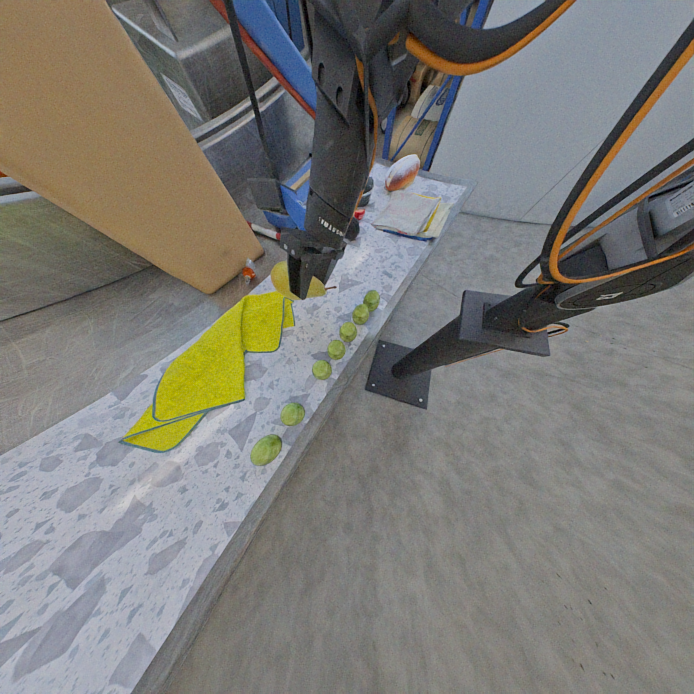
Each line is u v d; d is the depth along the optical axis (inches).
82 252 14.72
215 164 17.51
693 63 46.78
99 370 13.16
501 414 40.29
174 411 11.66
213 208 13.43
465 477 35.81
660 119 50.08
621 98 49.52
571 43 47.97
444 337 19.58
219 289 16.11
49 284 14.65
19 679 9.05
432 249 18.06
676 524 35.58
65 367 13.28
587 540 34.04
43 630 9.32
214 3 12.16
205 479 10.43
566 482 36.39
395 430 38.74
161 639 8.91
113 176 10.52
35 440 11.67
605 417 40.72
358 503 34.15
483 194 63.81
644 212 9.47
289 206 8.27
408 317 51.12
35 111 9.27
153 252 12.17
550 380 43.42
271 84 20.43
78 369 13.21
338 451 37.24
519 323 13.68
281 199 8.10
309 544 32.58
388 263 17.32
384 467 36.13
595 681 30.28
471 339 14.93
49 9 9.15
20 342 13.98
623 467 37.75
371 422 39.41
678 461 38.57
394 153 70.70
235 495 10.10
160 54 18.85
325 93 5.68
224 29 19.78
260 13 13.29
